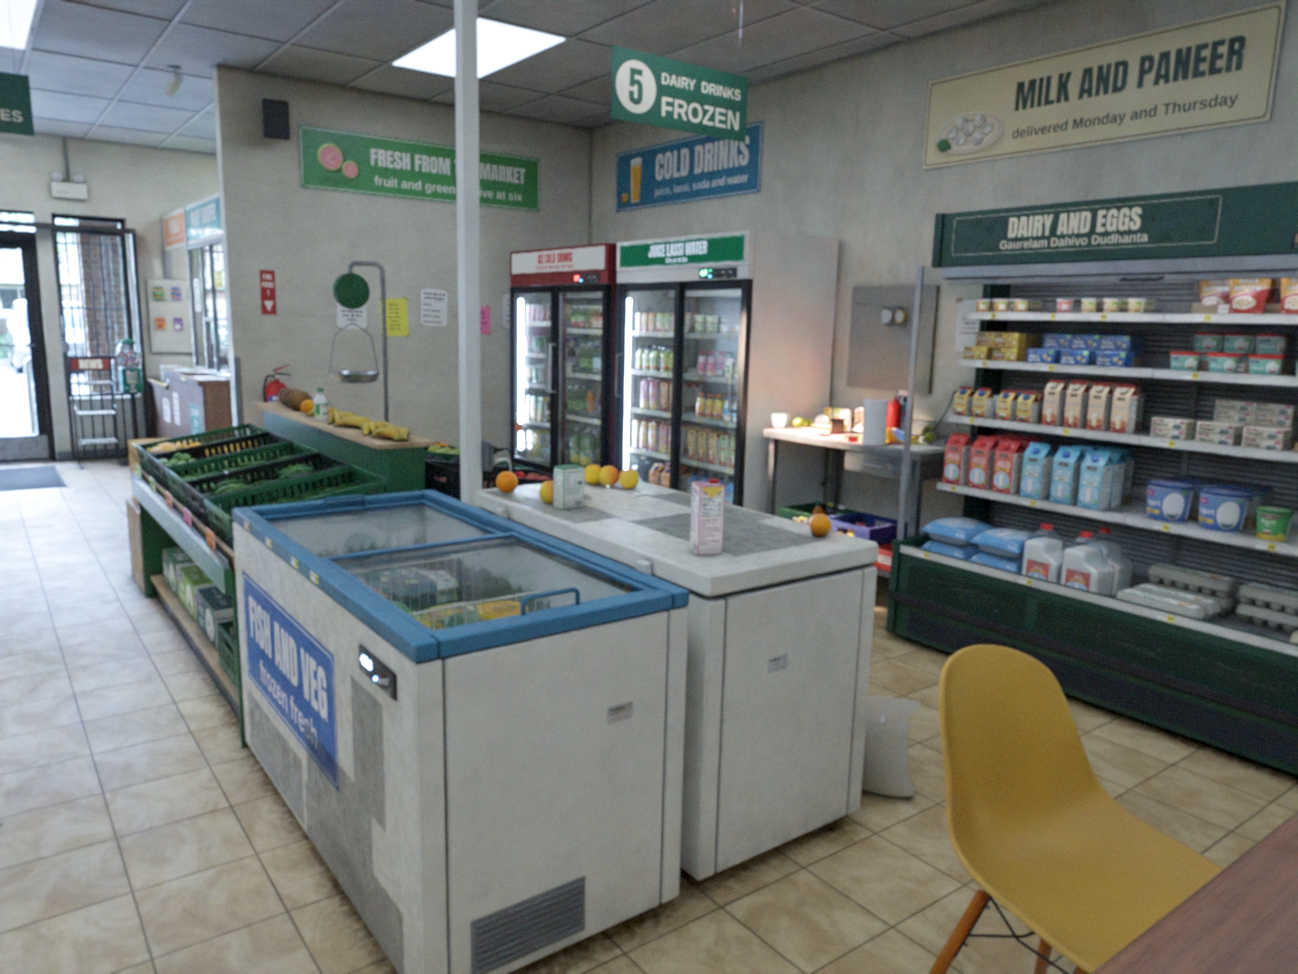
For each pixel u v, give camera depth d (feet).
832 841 8.738
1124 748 10.838
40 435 29.237
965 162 15.859
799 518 17.775
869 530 15.882
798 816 8.429
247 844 8.460
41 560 17.764
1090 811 6.281
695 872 7.782
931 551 13.720
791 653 8.008
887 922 7.569
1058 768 6.377
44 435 29.298
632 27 16.227
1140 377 13.272
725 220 20.941
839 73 17.928
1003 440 13.654
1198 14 12.772
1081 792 6.330
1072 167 14.391
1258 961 1.532
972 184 15.819
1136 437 12.021
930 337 16.684
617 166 24.068
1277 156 12.167
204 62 19.193
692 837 7.772
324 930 7.306
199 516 11.497
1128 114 13.616
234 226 20.022
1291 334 11.739
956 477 14.195
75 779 9.552
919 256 16.819
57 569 17.181
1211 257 10.687
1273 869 1.797
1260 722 10.313
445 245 22.965
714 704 7.538
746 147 20.145
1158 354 13.065
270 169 20.272
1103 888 5.772
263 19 16.297
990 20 15.281
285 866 8.138
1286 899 1.703
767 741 8.005
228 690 11.063
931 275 16.648
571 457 22.681
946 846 8.700
